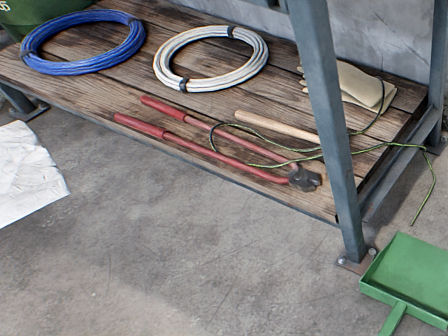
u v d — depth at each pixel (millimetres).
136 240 1061
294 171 941
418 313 943
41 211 1100
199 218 1111
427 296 1003
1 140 1244
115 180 1174
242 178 950
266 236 1087
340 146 695
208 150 963
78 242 1049
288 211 1139
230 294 985
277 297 987
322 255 1061
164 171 1203
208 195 1158
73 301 956
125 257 1031
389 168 1030
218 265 1030
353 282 1020
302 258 1053
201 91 1105
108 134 1281
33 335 906
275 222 1115
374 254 1061
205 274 1013
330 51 561
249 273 1021
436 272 1043
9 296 956
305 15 499
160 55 1169
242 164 944
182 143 977
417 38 1137
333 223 932
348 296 997
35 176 1168
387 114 1100
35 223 1077
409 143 1088
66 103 1074
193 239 1071
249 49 1246
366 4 1125
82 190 1148
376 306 985
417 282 1024
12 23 1365
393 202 1176
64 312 940
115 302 960
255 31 1306
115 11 1279
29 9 1341
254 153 992
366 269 1034
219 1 1361
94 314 941
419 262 1058
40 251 1029
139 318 940
